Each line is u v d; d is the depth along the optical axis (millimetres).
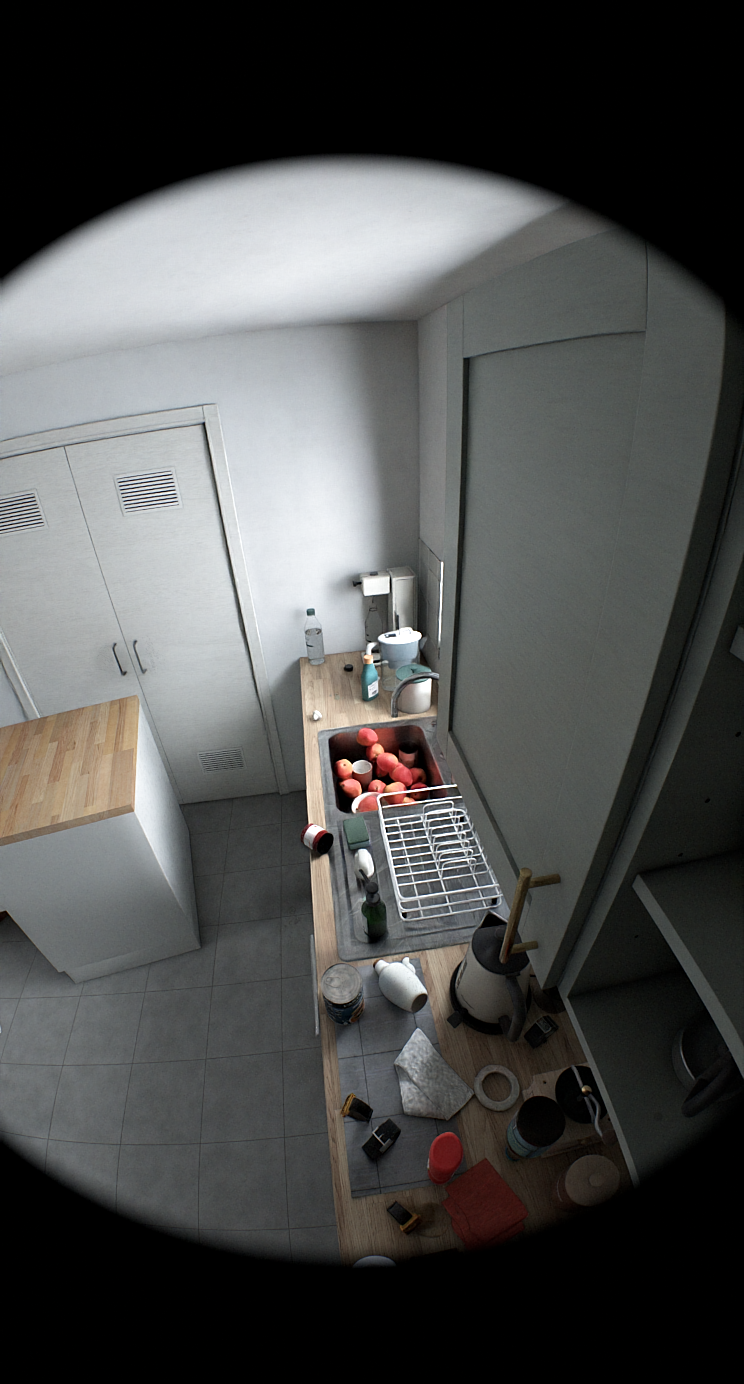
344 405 1843
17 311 784
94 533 1995
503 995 904
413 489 2055
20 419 1706
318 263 851
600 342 301
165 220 518
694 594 269
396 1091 890
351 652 2449
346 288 1097
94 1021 1852
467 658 714
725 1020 284
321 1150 1460
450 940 1153
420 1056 929
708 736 308
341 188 488
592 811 395
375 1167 780
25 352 1258
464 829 1450
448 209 575
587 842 408
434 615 2051
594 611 371
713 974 308
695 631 282
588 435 340
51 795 1663
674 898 363
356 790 1728
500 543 539
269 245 707
